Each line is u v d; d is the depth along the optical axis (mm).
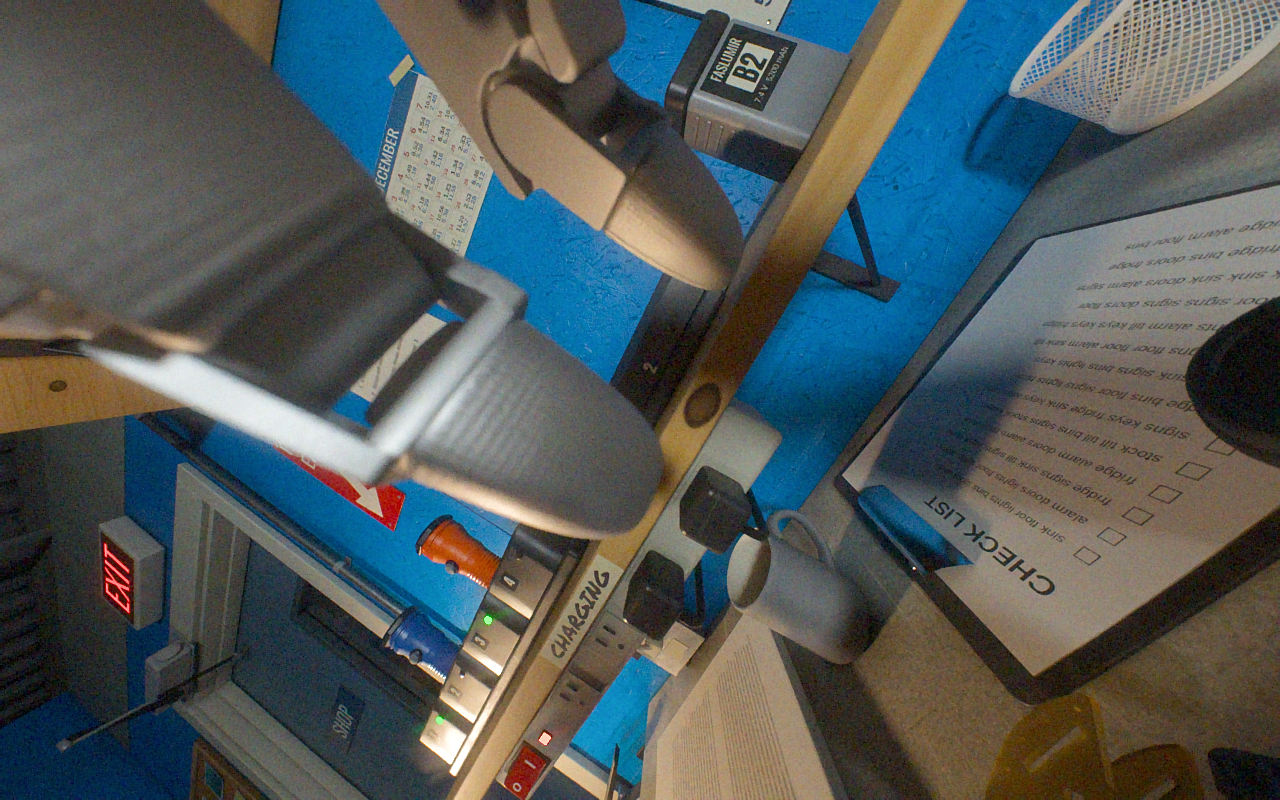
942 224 314
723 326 118
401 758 834
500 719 184
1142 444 148
